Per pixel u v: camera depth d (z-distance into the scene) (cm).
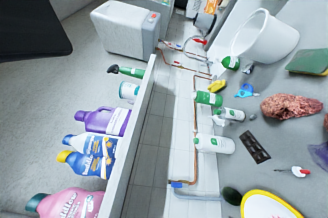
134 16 61.2
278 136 29.3
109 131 38.9
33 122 47.3
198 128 63.7
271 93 33.8
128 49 72.9
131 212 39.1
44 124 47.9
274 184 27.6
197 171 51.5
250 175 35.2
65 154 34.7
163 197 43.6
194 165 50.1
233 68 52.4
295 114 25.3
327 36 21.8
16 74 56.8
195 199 43.0
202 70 93.7
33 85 55.9
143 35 62.7
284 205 21.6
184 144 57.0
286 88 29.5
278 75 32.4
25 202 34.2
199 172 51.4
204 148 43.2
